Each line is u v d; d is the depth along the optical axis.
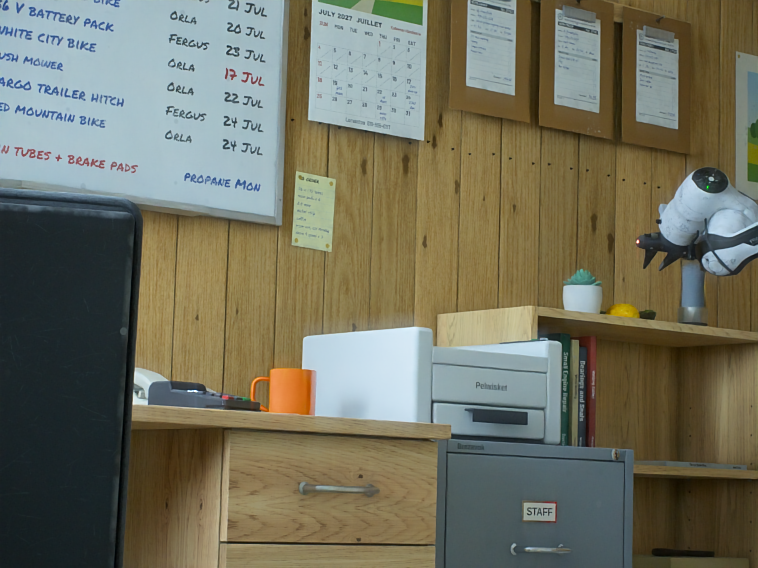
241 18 3.798
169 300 3.663
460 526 3.243
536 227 4.276
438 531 3.212
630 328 4.073
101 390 1.892
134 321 1.934
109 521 1.893
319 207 3.901
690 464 4.153
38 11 3.515
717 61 4.697
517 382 3.524
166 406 2.794
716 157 4.669
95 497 1.889
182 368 3.670
